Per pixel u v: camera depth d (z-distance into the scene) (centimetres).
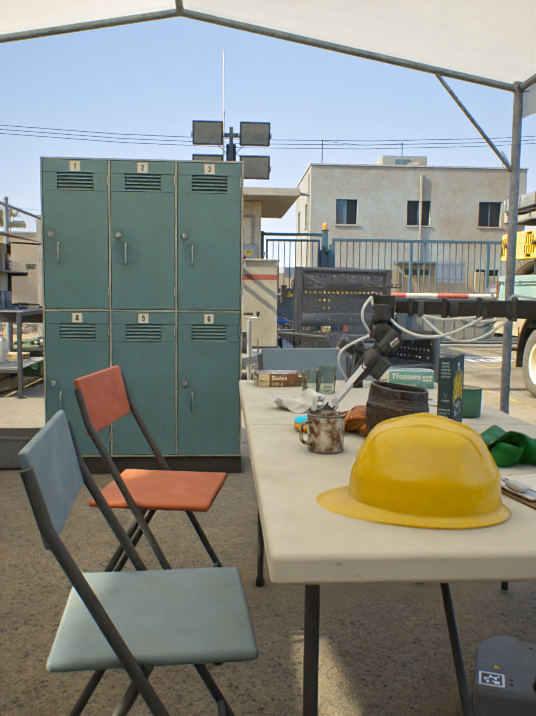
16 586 256.2
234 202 400.9
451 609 136.1
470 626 229.8
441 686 194.6
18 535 309.0
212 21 439.5
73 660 117.7
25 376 860.5
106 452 201.8
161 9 438.9
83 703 155.6
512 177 461.9
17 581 260.6
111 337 403.7
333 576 92.4
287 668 202.9
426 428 107.5
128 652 116.3
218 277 404.5
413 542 96.7
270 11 419.7
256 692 190.6
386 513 105.2
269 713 181.2
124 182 395.6
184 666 203.3
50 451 128.4
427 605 244.9
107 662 118.1
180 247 401.3
